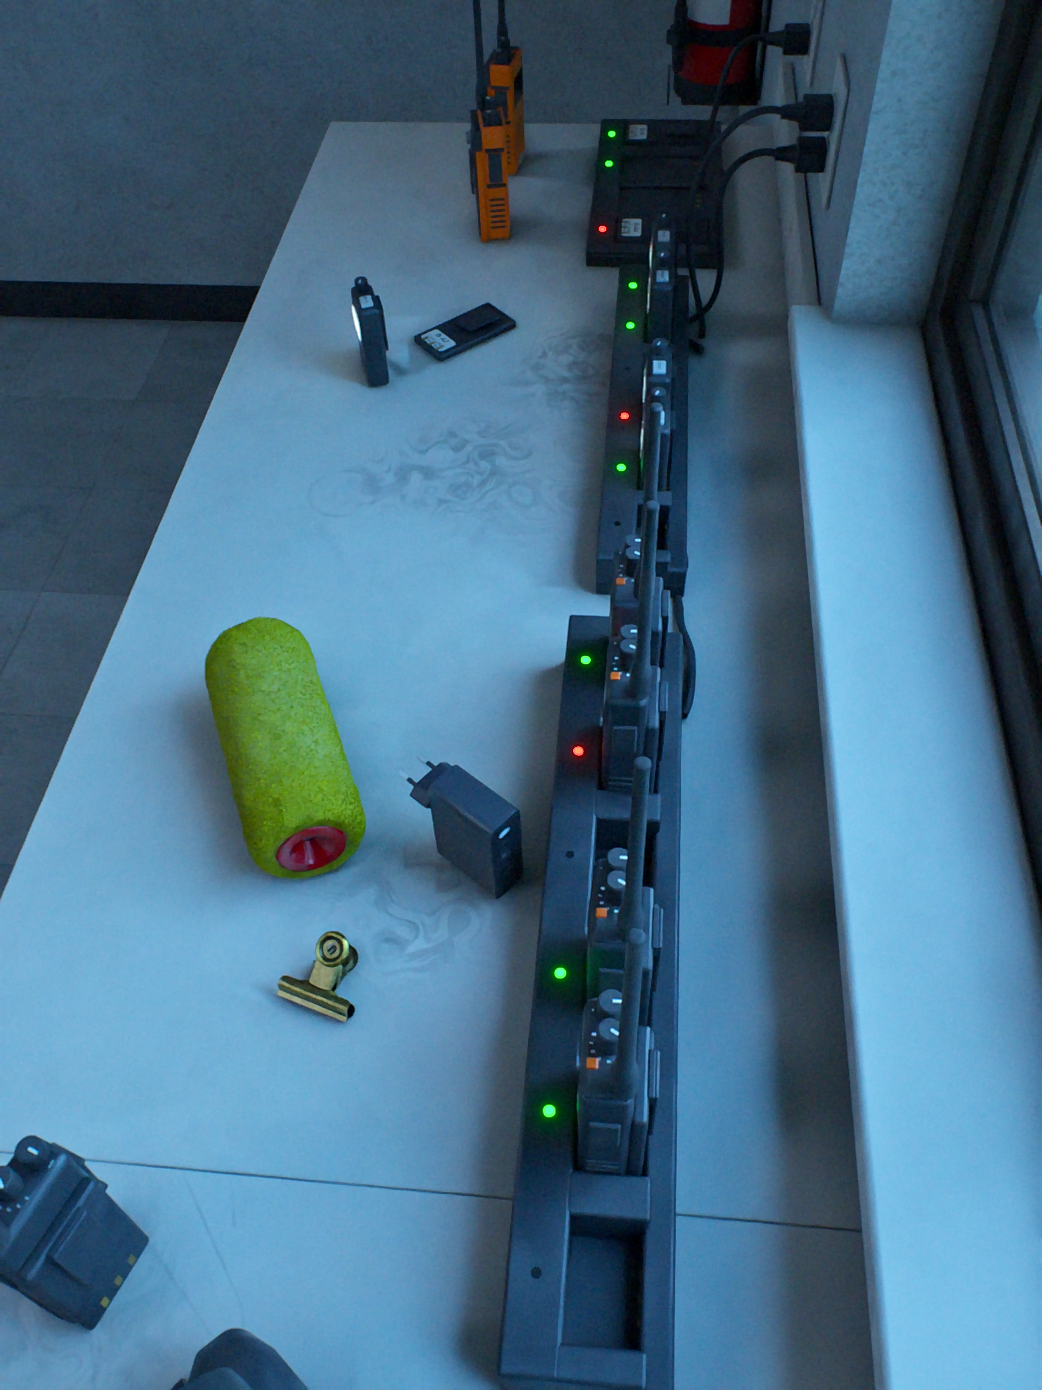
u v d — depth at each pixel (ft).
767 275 4.328
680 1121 2.374
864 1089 2.060
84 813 2.908
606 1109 1.926
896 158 3.145
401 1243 2.247
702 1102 2.397
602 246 4.367
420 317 4.236
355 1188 2.314
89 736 3.063
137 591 3.397
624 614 2.649
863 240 3.327
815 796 2.862
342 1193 2.309
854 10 3.406
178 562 3.468
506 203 4.439
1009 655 2.551
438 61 7.839
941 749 2.517
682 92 6.276
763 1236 2.231
